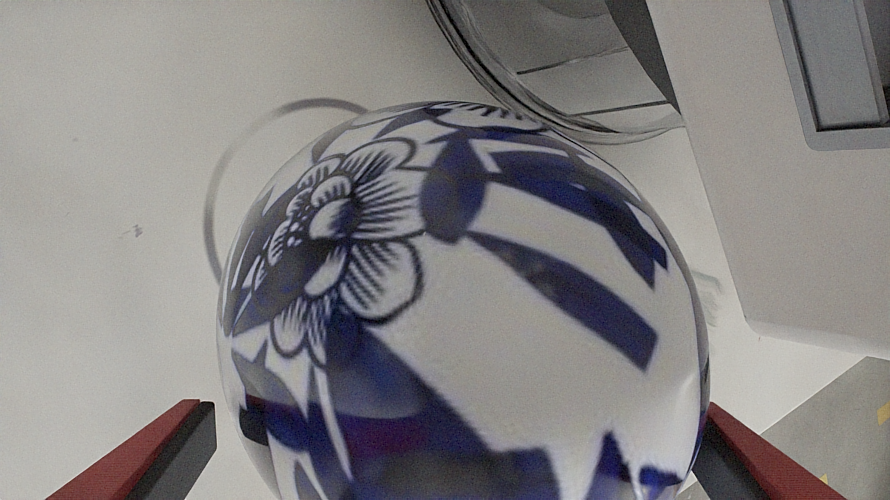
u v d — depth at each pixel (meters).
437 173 0.082
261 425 0.086
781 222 0.172
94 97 0.238
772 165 0.166
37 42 0.229
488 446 0.070
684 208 0.382
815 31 0.142
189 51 0.252
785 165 0.164
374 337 0.074
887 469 2.227
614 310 0.074
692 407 0.079
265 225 0.094
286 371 0.081
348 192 0.085
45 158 0.233
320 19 0.274
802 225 0.168
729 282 0.405
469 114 0.095
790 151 0.161
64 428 0.242
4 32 0.224
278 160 0.271
